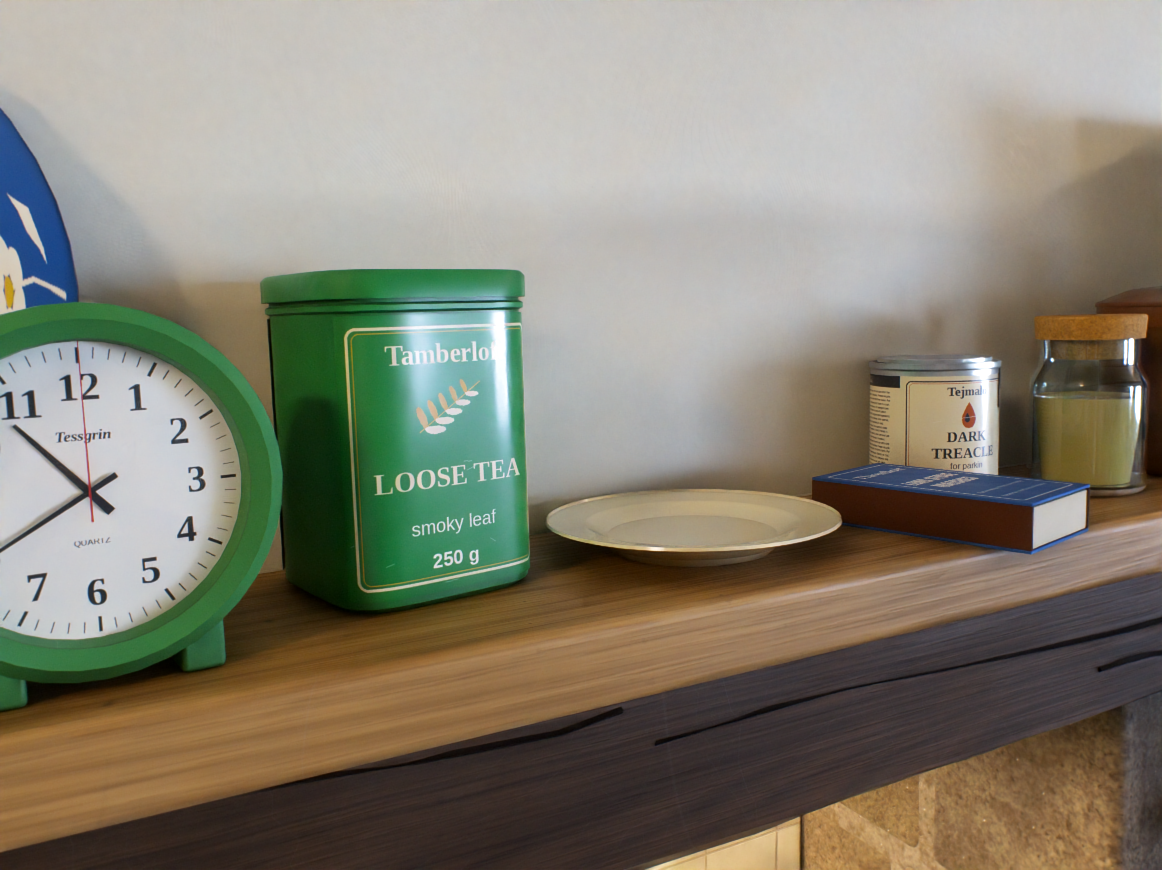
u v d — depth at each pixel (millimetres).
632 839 545
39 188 398
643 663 394
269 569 480
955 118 670
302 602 422
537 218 531
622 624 390
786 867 1188
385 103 487
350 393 387
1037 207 717
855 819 1121
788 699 592
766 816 591
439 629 381
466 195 511
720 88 579
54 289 395
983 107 682
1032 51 700
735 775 577
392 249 495
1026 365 726
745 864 1157
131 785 308
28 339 304
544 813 519
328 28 471
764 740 586
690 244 579
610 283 556
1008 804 932
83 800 302
